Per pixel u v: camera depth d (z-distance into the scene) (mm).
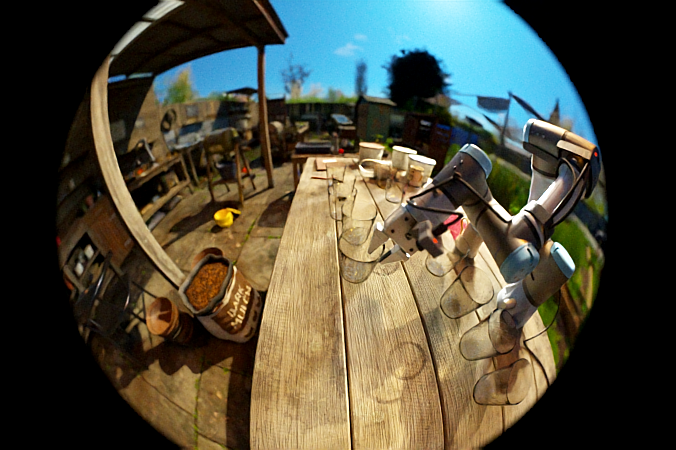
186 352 506
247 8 397
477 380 97
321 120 6968
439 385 121
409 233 226
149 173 1178
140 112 909
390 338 209
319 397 131
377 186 675
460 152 177
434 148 3012
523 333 119
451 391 102
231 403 345
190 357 490
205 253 978
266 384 138
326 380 155
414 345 193
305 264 339
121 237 764
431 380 133
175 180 1839
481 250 362
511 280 104
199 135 2762
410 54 10369
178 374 347
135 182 945
